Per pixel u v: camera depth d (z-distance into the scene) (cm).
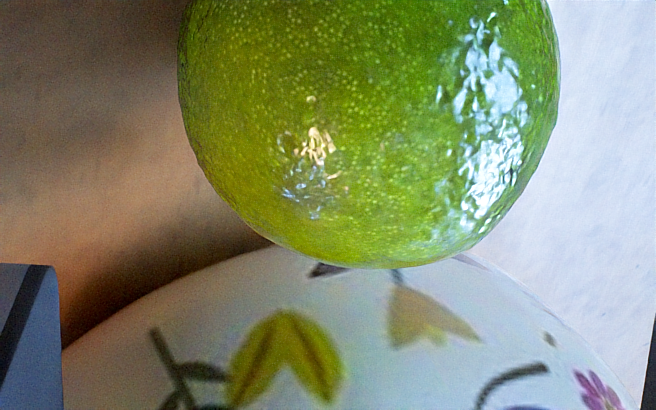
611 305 33.5
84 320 25.5
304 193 19.0
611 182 30.2
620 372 35.8
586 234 31.1
